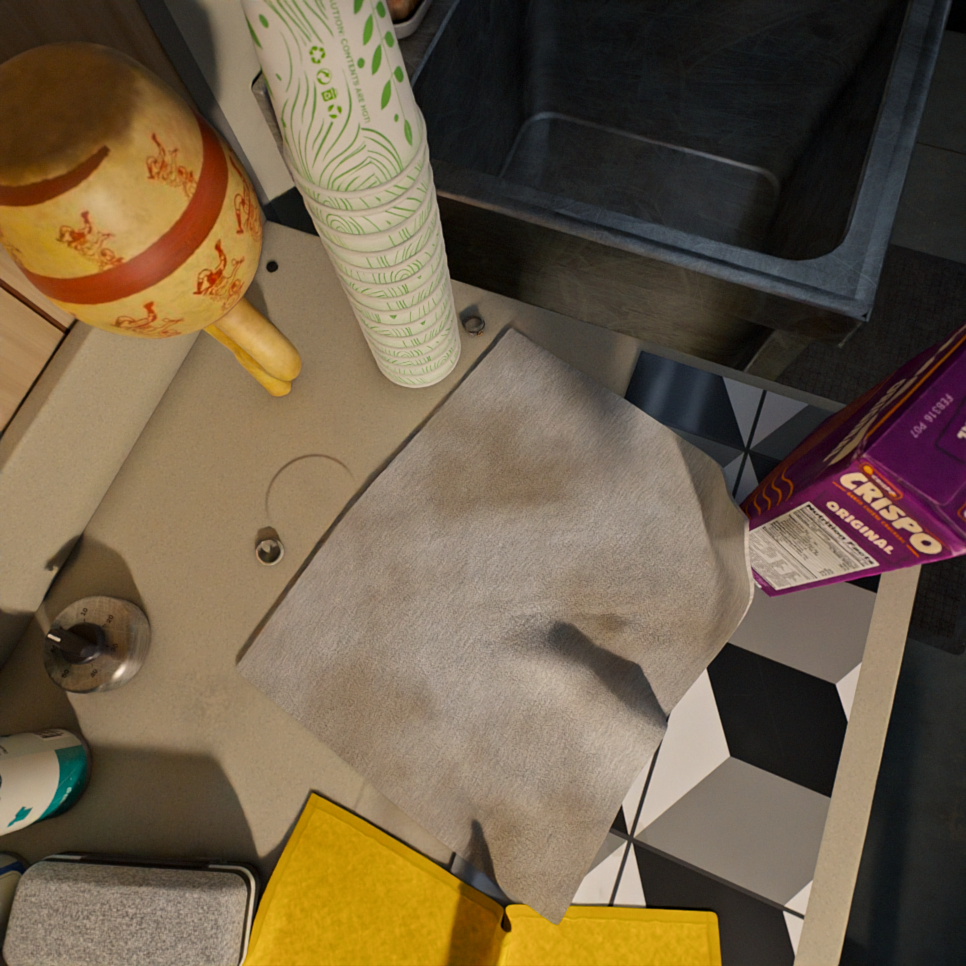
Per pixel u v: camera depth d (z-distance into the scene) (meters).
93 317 0.311
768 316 0.544
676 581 0.462
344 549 0.485
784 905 0.400
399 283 0.385
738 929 0.398
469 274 0.743
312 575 0.481
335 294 0.560
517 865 0.412
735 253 0.528
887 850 1.163
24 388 0.434
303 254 0.575
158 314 0.313
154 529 0.503
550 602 0.463
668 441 0.494
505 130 0.901
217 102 0.505
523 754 0.432
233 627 0.476
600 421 0.505
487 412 0.514
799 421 0.498
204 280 0.312
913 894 1.140
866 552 0.318
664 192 0.914
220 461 0.517
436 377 0.523
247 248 0.328
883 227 0.526
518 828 0.419
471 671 0.452
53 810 0.423
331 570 0.481
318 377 0.536
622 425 0.501
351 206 0.321
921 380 0.285
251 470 0.514
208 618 0.479
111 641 0.453
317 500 0.503
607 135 0.951
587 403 0.512
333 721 0.448
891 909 1.135
